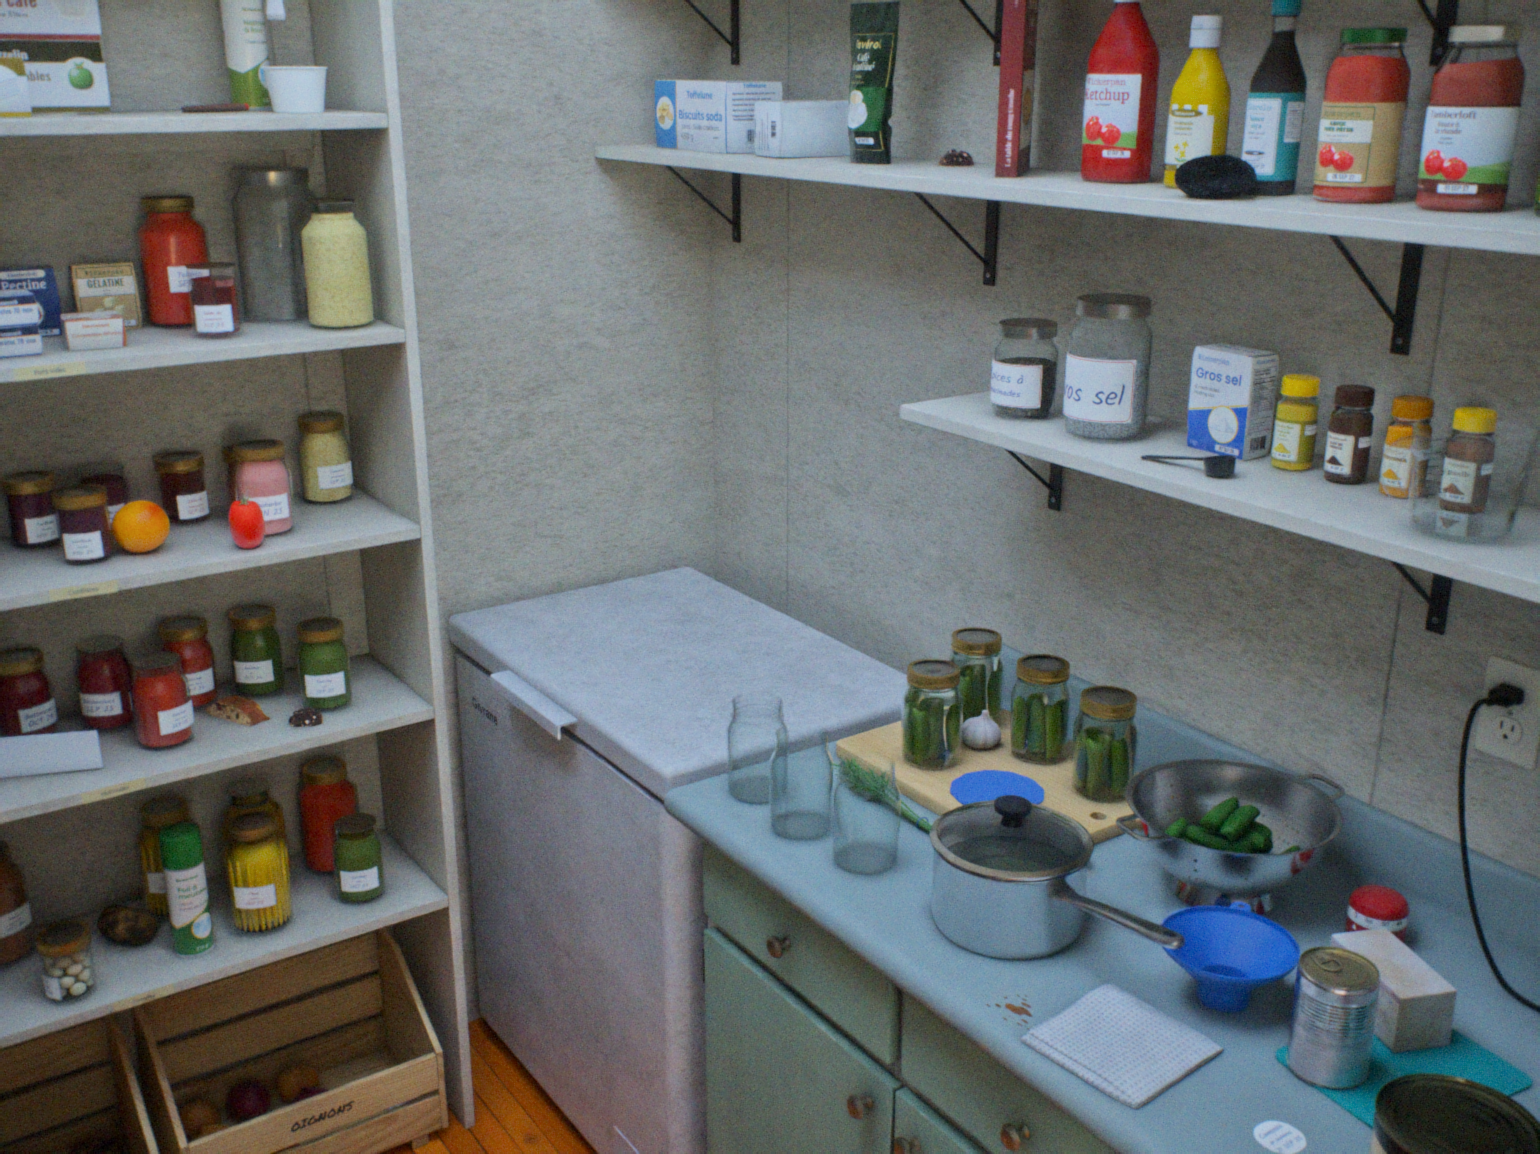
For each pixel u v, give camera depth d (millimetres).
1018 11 1880
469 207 2563
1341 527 1540
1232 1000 1591
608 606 2744
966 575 2402
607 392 2802
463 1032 2644
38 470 2299
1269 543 1907
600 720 2277
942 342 2349
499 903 2754
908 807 1996
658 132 2597
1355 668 1836
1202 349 1808
